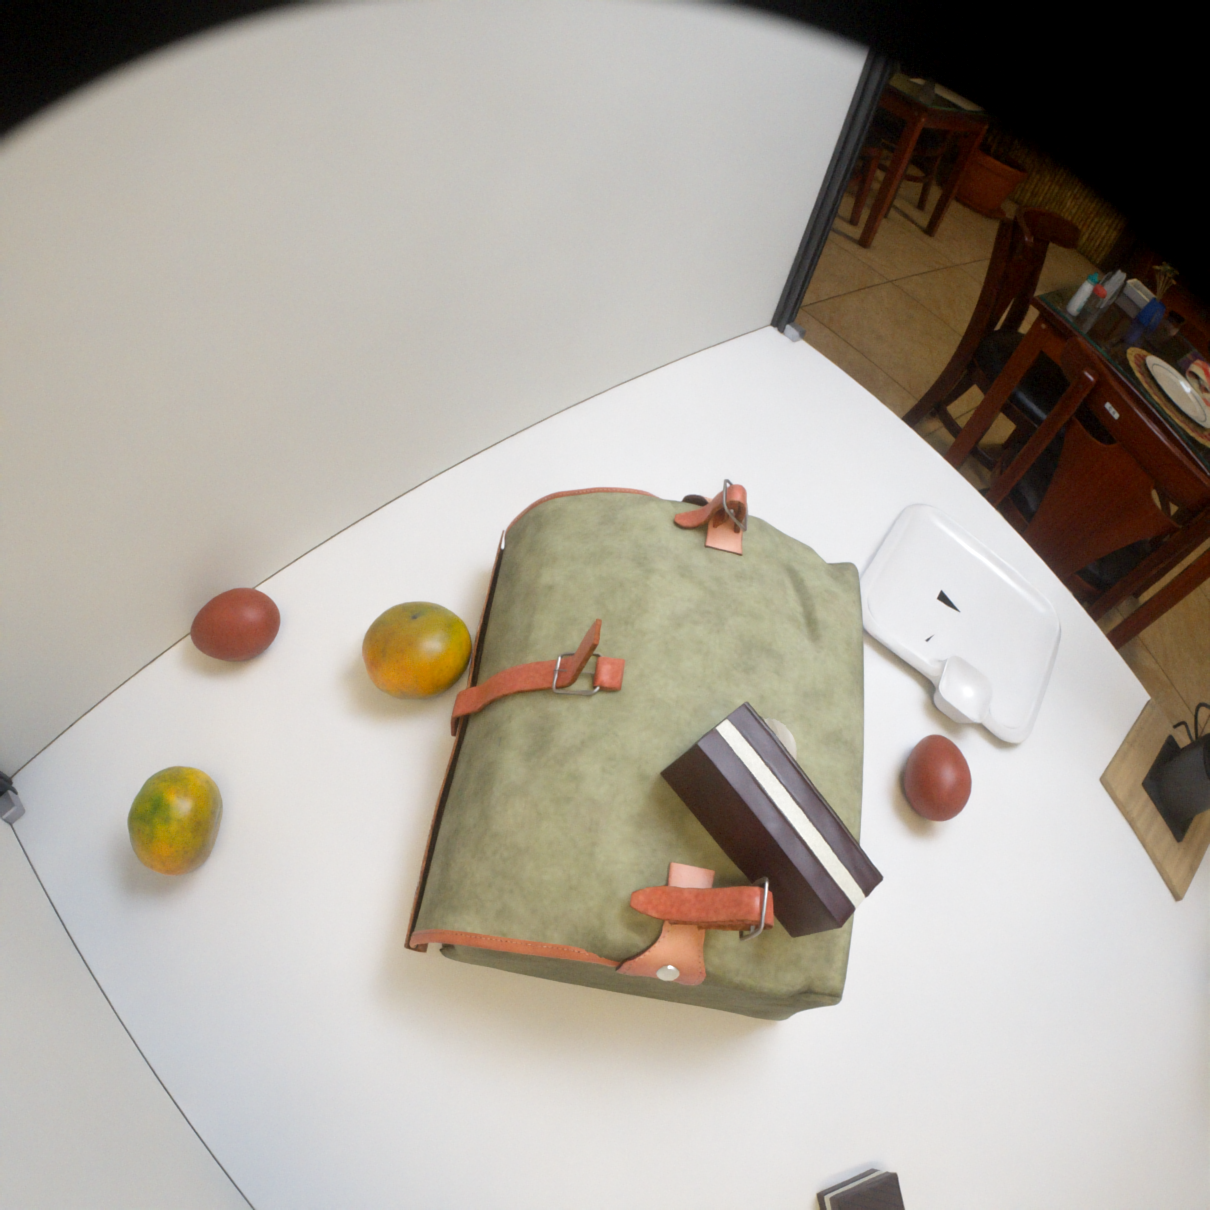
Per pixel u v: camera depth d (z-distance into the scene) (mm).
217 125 244
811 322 1938
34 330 291
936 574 672
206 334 380
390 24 228
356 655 627
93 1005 516
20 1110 322
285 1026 556
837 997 459
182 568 554
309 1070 549
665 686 462
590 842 444
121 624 554
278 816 592
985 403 1337
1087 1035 579
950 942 594
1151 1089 569
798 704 470
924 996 582
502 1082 554
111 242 275
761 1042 569
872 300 2014
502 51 278
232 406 449
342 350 467
